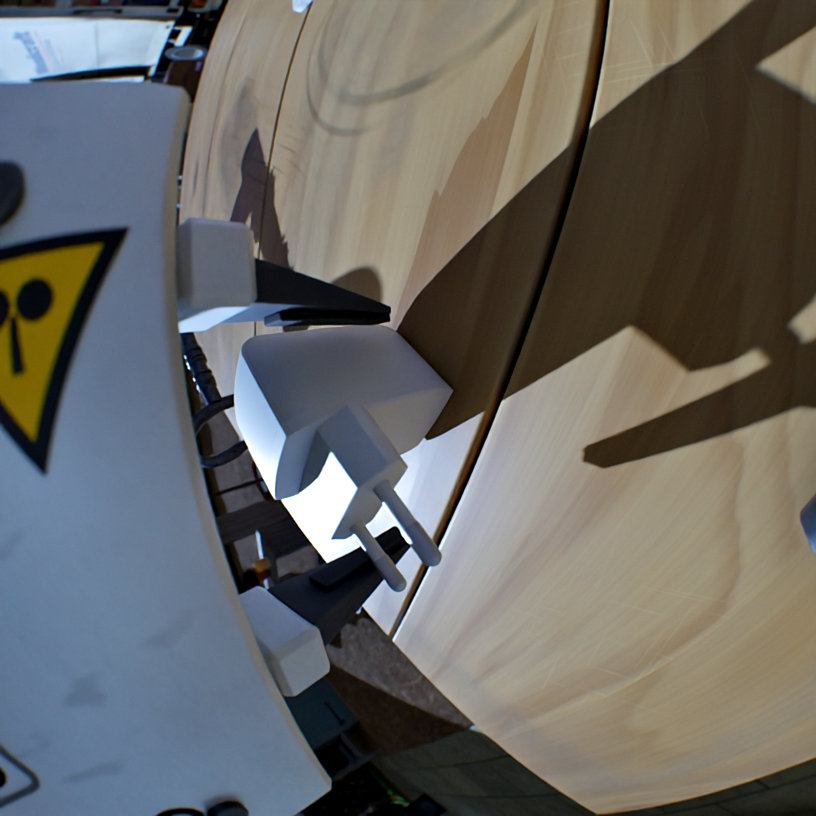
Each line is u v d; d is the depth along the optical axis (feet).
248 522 7.247
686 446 0.180
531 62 0.166
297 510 0.708
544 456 0.263
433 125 0.250
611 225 0.181
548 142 0.189
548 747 0.317
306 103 0.373
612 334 0.202
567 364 0.232
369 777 13.288
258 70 0.461
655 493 0.200
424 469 0.373
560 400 0.242
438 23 0.196
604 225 0.184
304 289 0.191
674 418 0.183
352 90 0.304
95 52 4.020
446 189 0.264
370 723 9.767
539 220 0.216
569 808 3.358
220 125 0.656
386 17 0.229
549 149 0.190
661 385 0.185
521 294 0.244
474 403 0.303
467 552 0.353
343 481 0.214
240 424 0.280
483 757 4.951
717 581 0.168
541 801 3.915
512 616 0.324
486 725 0.407
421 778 8.320
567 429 0.243
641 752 0.211
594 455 0.231
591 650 0.257
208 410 0.609
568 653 0.277
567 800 3.378
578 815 3.188
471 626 0.377
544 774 0.331
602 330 0.206
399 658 6.221
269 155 0.481
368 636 7.046
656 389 0.188
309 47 0.334
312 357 0.253
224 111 0.626
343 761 13.843
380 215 0.329
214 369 1.005
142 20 3.454
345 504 0.221
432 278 0.302
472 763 5.347
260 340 0.253
